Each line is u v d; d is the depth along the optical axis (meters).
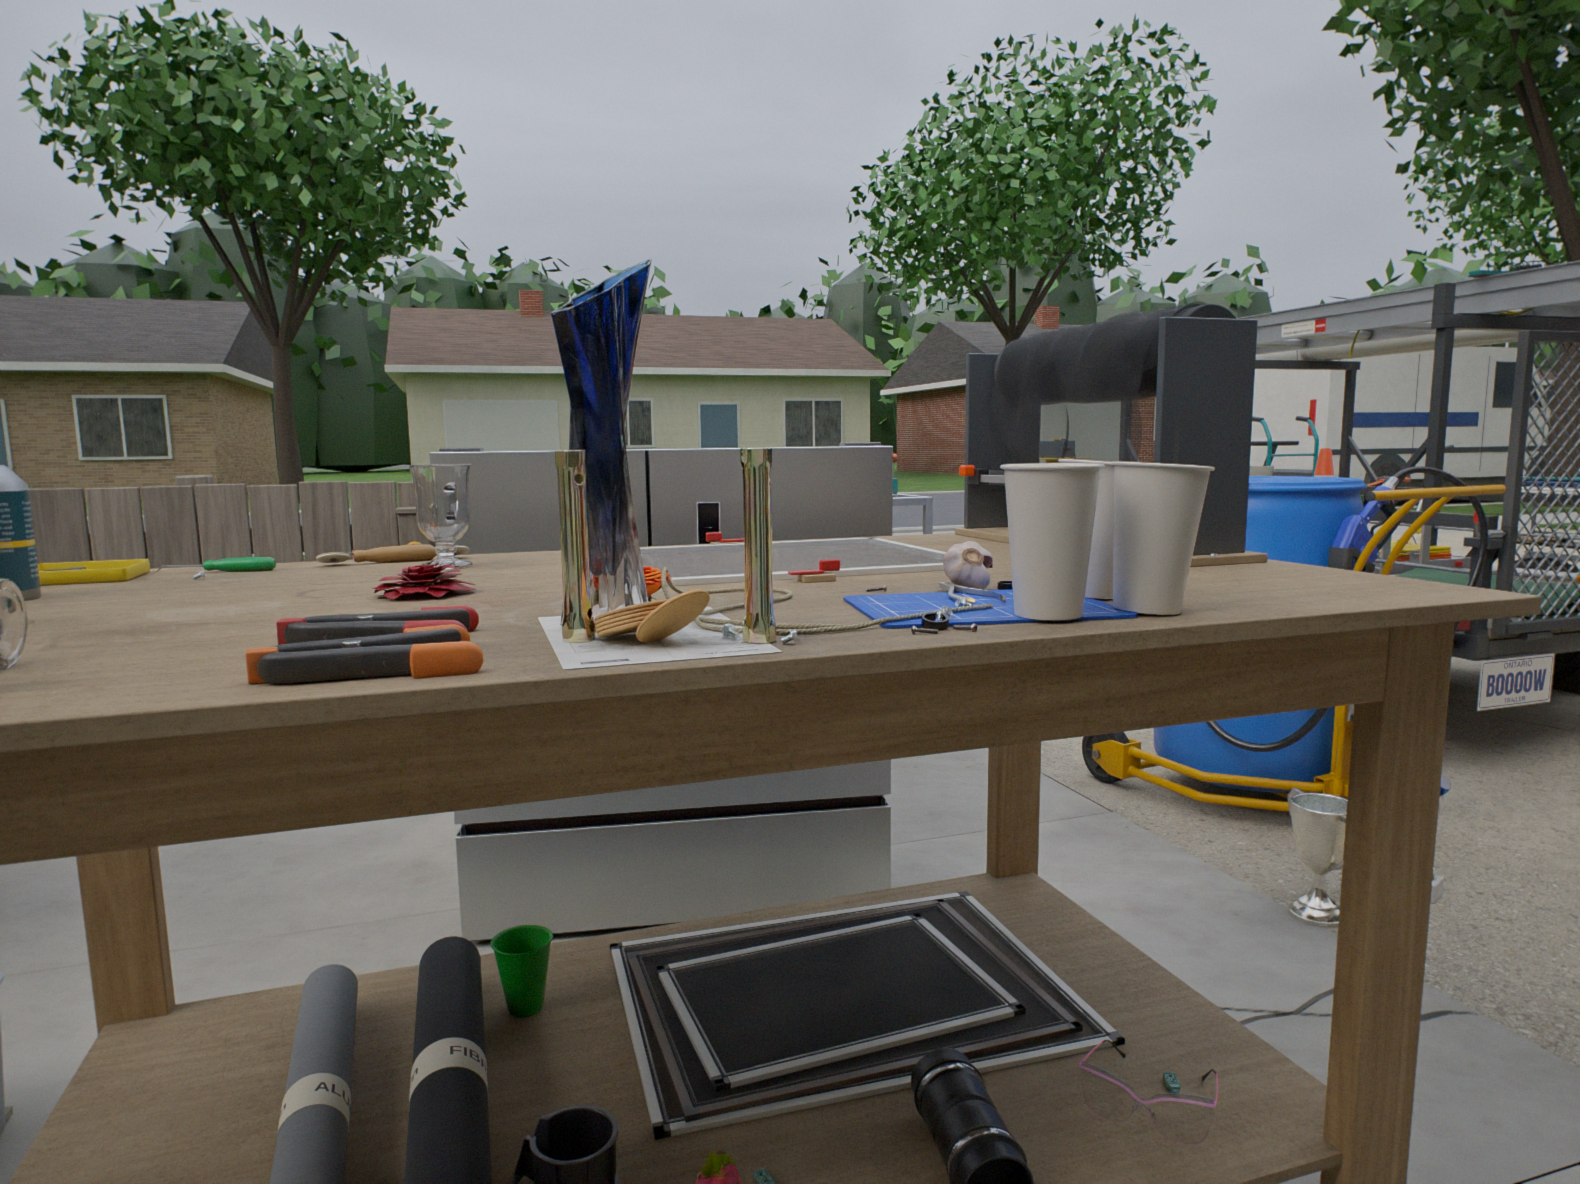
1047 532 0.864
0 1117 1.506
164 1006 1.408
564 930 2.084
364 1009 1.417
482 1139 1.055
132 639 0.871
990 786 1.815
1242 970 1.934
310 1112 1.093
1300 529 2.548
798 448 2.018
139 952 1.388
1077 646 0.837
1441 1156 1.428
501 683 0.694
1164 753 2.860
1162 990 1.438
